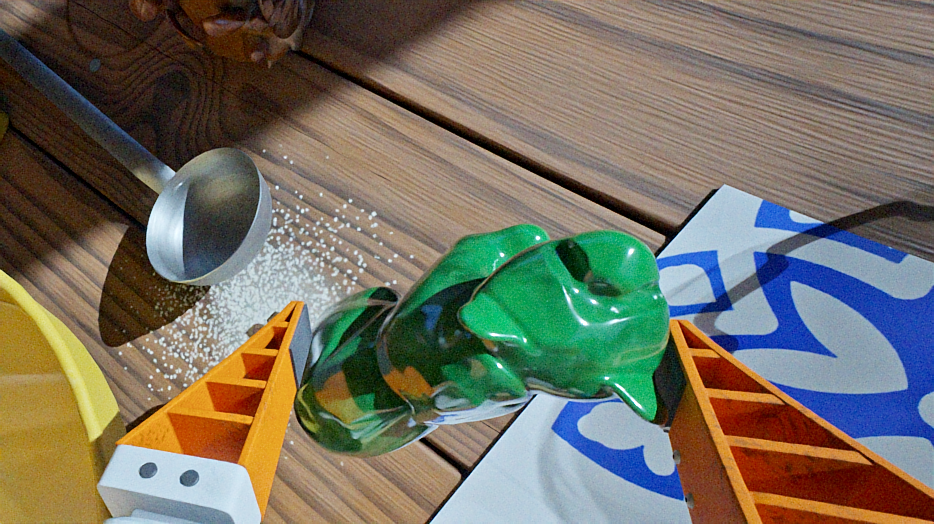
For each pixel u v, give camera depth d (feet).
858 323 0.704
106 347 1.103
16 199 1.232
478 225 0.868
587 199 0.825
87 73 1.192
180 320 1.047
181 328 1.044
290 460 0.941
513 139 0.862
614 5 0.833
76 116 1.122
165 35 1.125
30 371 1.005
